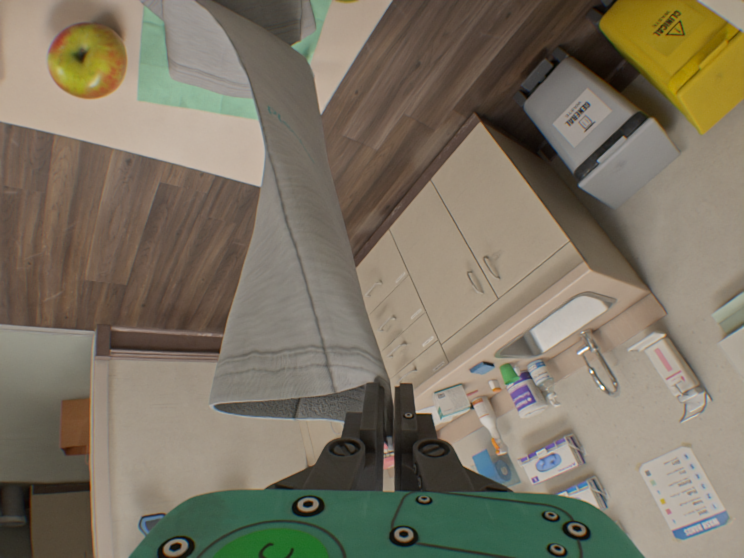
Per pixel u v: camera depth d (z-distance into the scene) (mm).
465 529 76
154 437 1880
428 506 84
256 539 72
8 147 1170
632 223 1619
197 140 515
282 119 222
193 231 1731
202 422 2062
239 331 194
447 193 1680
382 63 1391
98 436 1724
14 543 3381
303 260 177
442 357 1604
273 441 2224
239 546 70
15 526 3276
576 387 1726
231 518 79
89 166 1336
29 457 2955
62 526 3361
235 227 1789
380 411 141
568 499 87
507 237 1438
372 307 1974
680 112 1500
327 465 112
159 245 1730
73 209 1444
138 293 1921
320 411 193
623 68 1678
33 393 2287
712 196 1398
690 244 1446
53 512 3383
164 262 1818
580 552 69
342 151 1643
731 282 1330
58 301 1782
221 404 193
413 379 1711
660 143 1317
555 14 1412
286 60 355
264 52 314
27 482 3349
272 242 200
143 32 392
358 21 458
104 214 1511
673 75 1174
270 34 379
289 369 179
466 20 1346
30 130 1160
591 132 1379
